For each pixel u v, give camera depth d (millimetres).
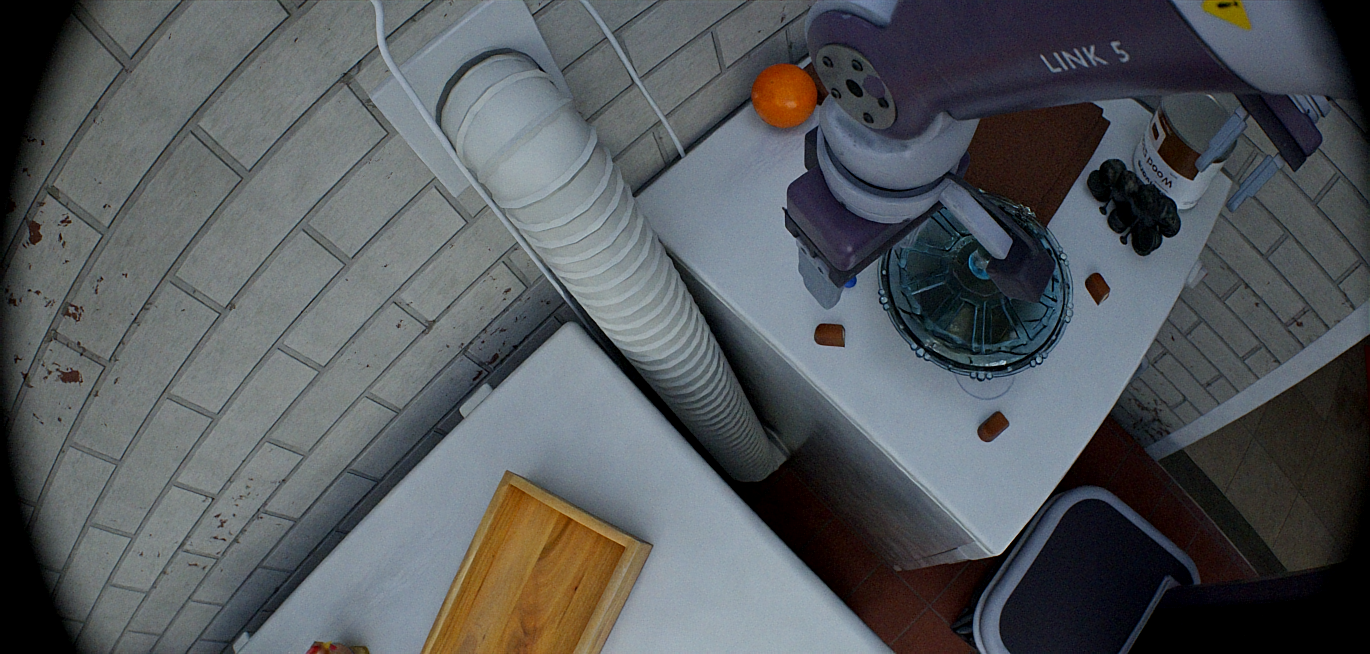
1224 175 592
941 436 562
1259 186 385
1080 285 587
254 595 697
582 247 523
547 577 570
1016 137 649
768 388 858
